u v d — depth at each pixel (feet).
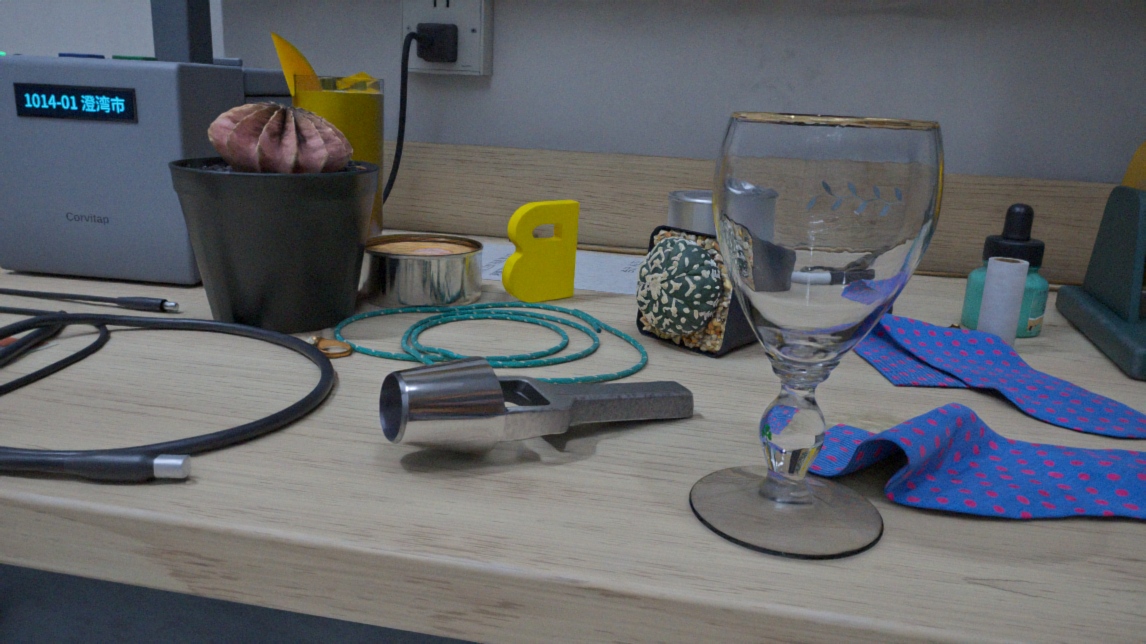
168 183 1.852
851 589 0.848
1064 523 1.007
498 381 1.068
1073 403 1.392
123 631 1.159
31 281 1.918
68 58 1.825
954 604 0.831
